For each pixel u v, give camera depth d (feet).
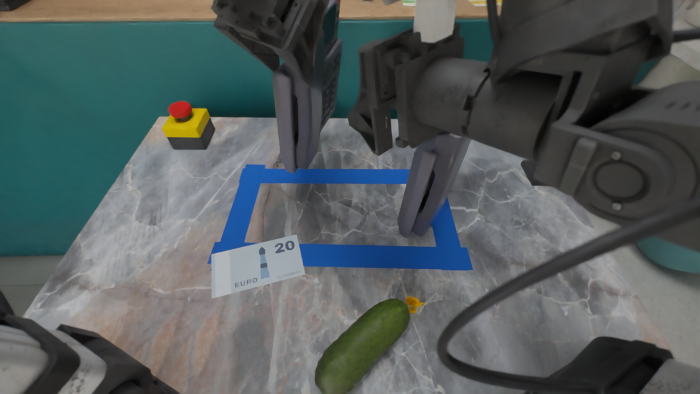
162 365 1.157
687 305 1.662
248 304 1.310
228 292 1.341
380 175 1.817
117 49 2.010
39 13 1.933
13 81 2.161
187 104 1.838
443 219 1.608
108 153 2.732
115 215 1.614
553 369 1.156
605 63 0.457
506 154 1.946
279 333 1.234
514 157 1.928
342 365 1.022
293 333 1.234
